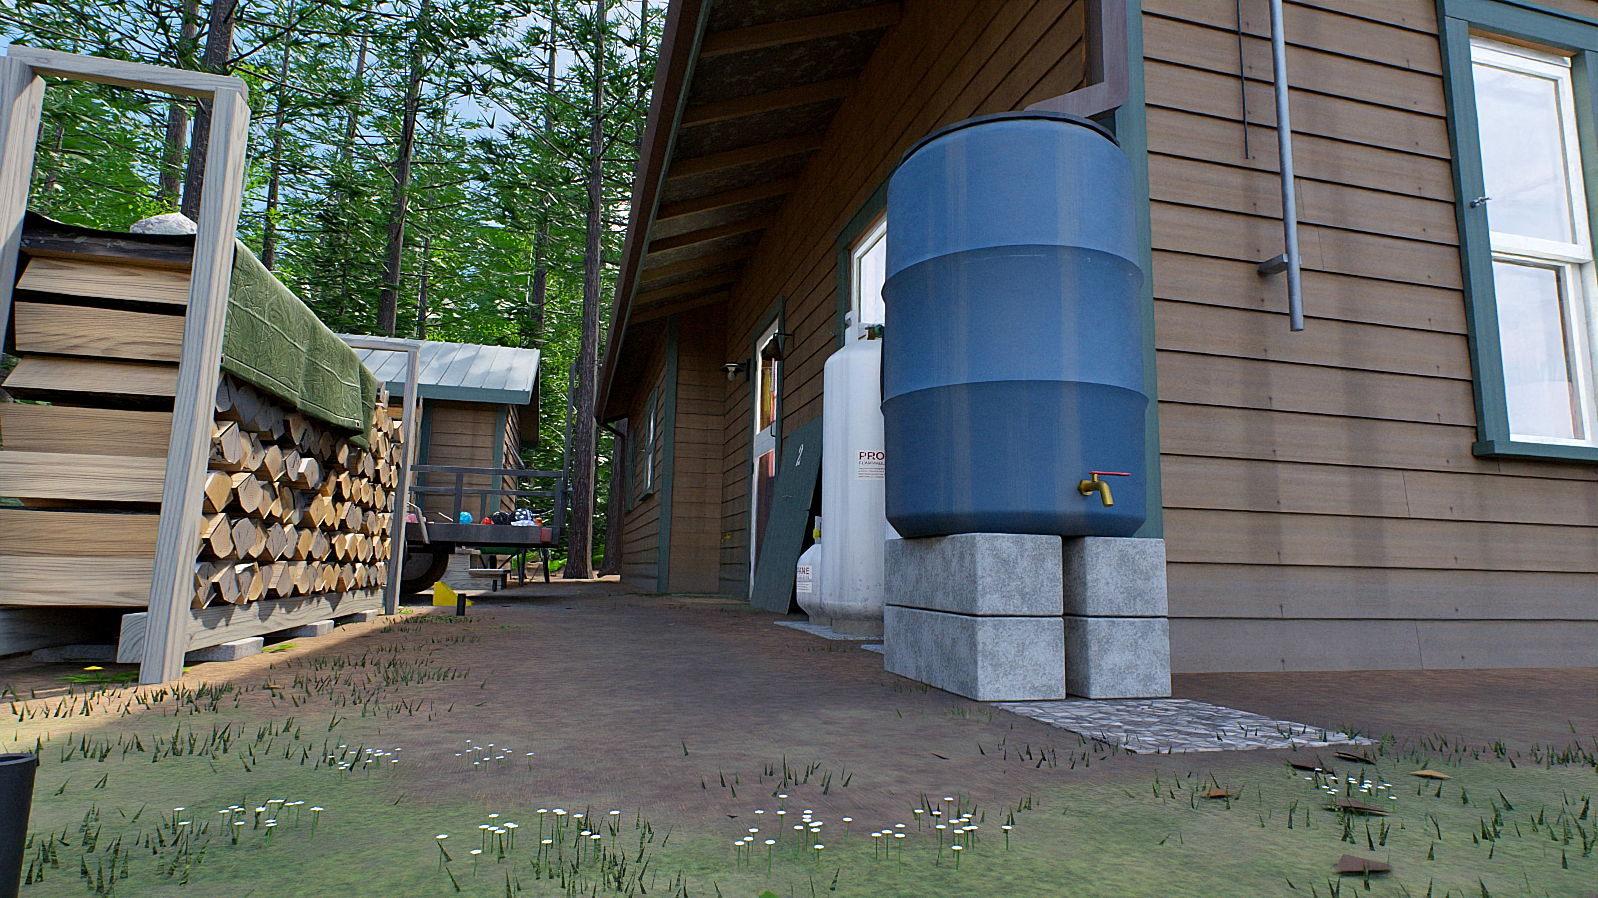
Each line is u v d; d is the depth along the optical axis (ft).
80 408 5.764
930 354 5.912
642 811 2.766
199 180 45.245
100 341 5.891
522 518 17.047
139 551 5.837
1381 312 8.202
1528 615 8.161
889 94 13.597
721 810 2.796
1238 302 7.760
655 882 2.147
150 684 5.288
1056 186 5.781
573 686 5.572
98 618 6.700
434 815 2.677
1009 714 4.813
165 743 3.629
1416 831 2.718
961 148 5.977
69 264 5.964
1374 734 4.418
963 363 5.736
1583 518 8.528
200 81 5.952
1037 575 5.473
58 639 6.183
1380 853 2.491
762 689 5.609
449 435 31.656
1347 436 7.904
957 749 3.834
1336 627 7.588
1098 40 7.510
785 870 2.251
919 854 2.400
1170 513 7.297
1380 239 8.358
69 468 5.721
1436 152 8.681
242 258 6.167
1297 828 2.724
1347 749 4.012
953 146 6.015
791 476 17.191
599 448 63.422
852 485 10.184
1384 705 5.454
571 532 49.051
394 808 2.744
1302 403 7.799
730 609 16.286
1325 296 8.056
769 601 16.227
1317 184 8.240
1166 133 7.822
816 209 17.589
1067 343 5.623
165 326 5.972
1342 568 7.699
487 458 31.874
